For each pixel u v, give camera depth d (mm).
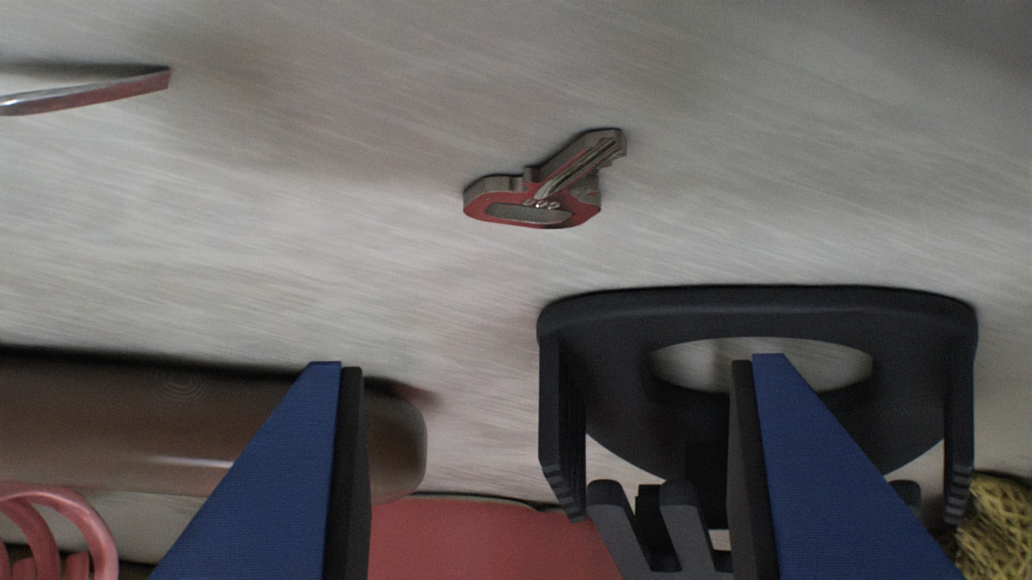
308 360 374
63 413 365
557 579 470
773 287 328
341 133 275
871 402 374
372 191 294
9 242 319
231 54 252
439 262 322
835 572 218
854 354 362
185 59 254
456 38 246
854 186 288
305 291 337
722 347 360
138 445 368
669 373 376
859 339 339
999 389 381
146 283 336
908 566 218
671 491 327
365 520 248
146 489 380
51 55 254
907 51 257
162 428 368
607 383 367
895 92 260
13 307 349
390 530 465
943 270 320
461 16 241
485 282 331
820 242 309
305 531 224
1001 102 268
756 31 245
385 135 275
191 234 313
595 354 351
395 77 257
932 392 367
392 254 319
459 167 285
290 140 277
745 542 233
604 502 328
